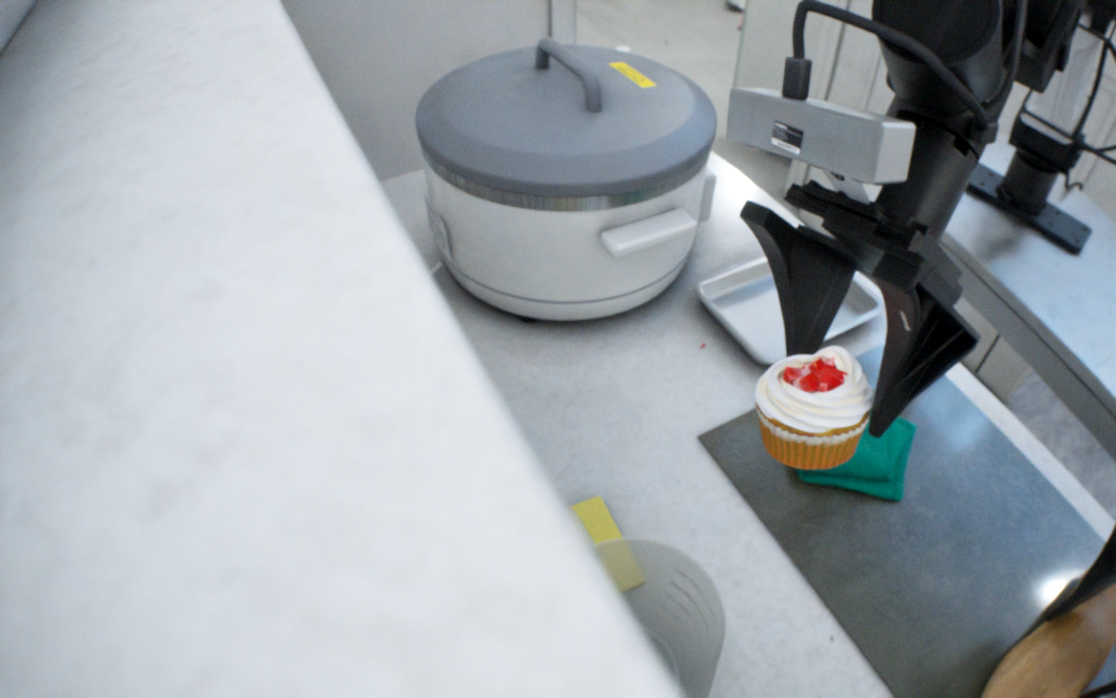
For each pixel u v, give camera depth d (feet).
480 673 0.210
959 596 1.397
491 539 0.246
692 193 1.861
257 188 0.413
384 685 0.206
